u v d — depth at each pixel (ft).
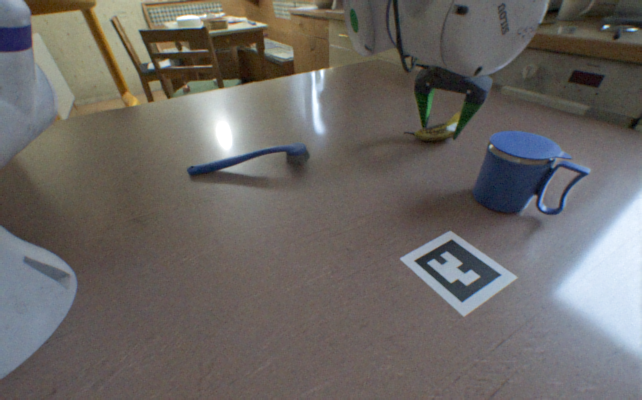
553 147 1.297
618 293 1.084
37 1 4.707
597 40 2.328
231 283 1.206
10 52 1.056
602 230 1.338
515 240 1.316
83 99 10.967
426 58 1.010
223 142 2.262
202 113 2.784
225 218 1.538
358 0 1.183
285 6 10.061
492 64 0.893
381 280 1.182
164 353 0.991
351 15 1.309
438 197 1.590
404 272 1.207
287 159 1.941
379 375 0.904
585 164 1.774
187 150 2.184
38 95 1.304
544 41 2.625
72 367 0.969
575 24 2.914
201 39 5.515
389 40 1.191
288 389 0.886
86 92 10.928
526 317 1.029
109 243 1.431
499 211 1.464
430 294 1.120
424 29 0.909
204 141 2.293
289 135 2.303
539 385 0.862
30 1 4.658
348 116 2.549
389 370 0.914
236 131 2.414
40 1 4.728
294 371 0.926
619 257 1.214
